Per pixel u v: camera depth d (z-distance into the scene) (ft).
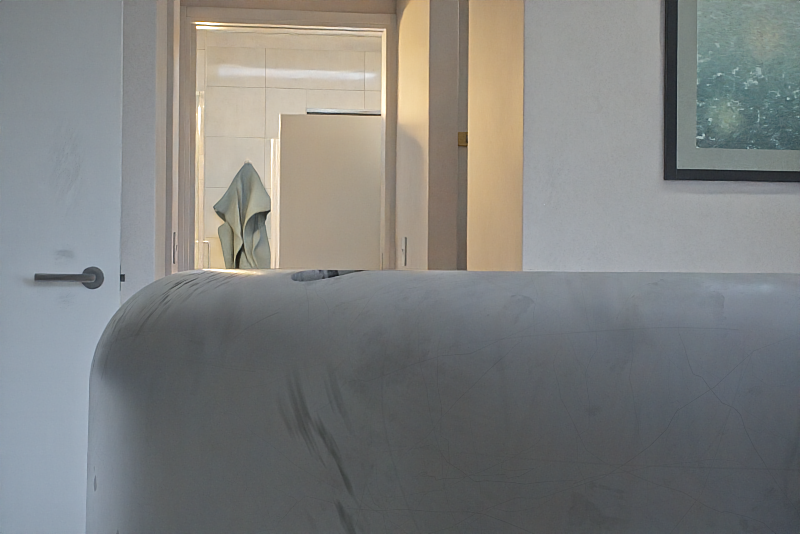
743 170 10.801
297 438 0.323
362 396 0.312
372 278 0.346
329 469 0.316
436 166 15.215
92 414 0.436
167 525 0.364
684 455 0.276
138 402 0.382
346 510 0.313
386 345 0.316
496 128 11.575
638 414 0.281
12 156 9.564
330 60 25.497
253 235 24.871
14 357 9.563
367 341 0.320
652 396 0.281
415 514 0.302
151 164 10.144
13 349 9.562
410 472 0.303
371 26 17.807
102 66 9.640
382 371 0.312
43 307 9.588
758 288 0.296
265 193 24.819
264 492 0.331
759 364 0.278
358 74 25.579
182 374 0.362
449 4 15.241
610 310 0.298
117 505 0.396
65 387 9.605
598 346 0.291
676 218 10.787
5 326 9.556
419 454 0.301
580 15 10.666
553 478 0.286
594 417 0.284
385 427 0.307
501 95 11.387
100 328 9.635
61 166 9.604
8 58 9.562
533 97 10.606
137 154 10.128
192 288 0.400
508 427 0.291
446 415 0.299
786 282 0.299
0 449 9.550
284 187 18.553
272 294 0.359
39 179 9.586
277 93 25.339
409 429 0.303
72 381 9.611
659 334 0.289
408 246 16.638
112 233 9.646
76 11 9.619
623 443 0.280
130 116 10.120
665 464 0.277
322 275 0.382
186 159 17.428
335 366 0.321
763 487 0.271
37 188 9.584
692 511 0.275
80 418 9.617
